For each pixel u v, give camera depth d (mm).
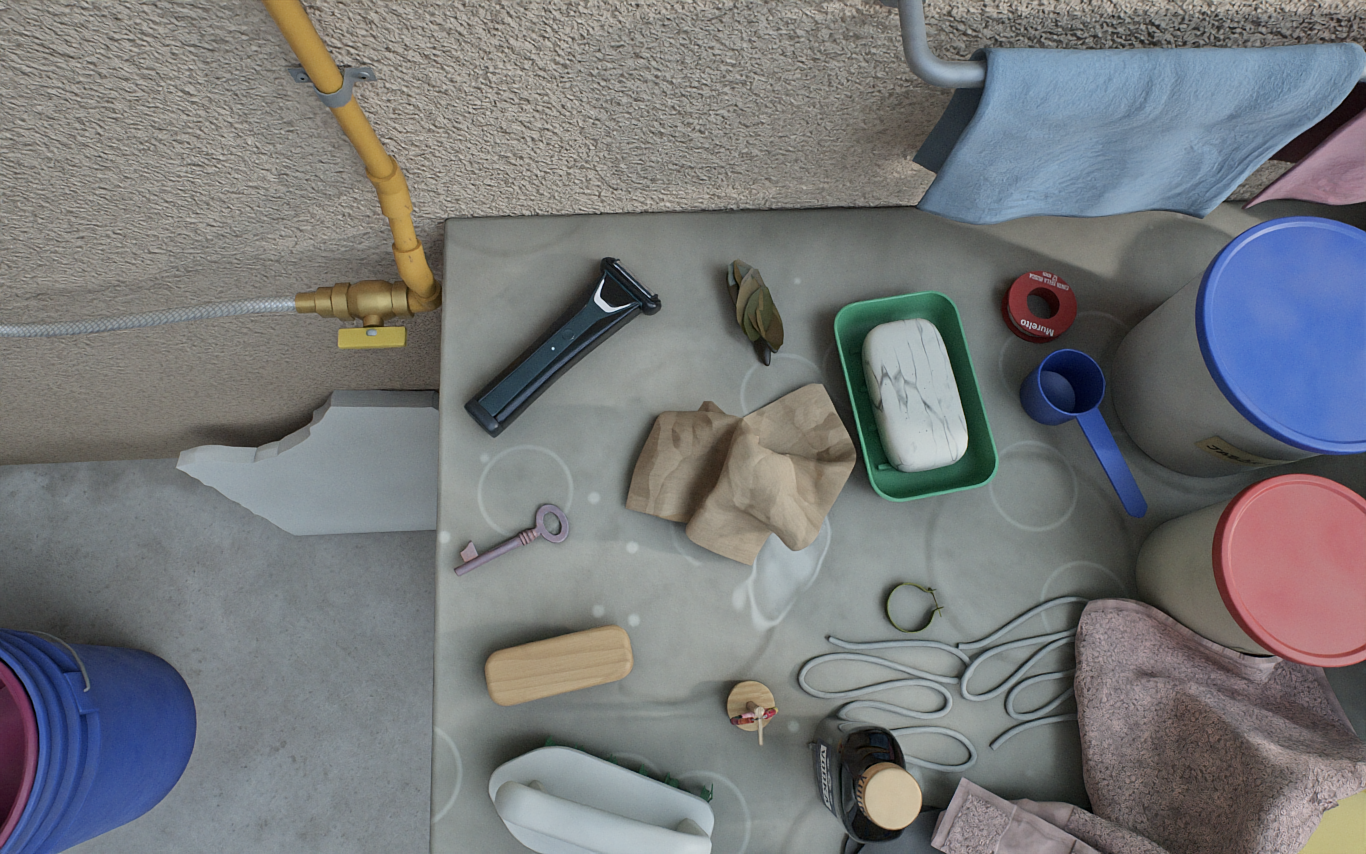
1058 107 459
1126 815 559
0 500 1392
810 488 605
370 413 1117
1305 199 578
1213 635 571
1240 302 546
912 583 624
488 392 621
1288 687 621
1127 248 705
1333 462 670
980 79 448
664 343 667
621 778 556
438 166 618
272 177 620
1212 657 597
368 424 1138
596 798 553
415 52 500
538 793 509
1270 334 541
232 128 561
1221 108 467
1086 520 649
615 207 690
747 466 564
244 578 1381
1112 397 674
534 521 630
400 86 529
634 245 685
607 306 647
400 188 606
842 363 641
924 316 677
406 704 1348
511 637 609
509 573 620
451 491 632
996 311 686
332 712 1339
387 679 1355
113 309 829
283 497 1286
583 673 573
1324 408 531
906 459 618
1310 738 554
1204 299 543
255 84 519
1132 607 615
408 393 1122
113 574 1373
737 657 614
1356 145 514
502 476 636
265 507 1308
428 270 665
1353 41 534
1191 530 578
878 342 637
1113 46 526
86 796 1047
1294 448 545
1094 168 528
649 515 635
